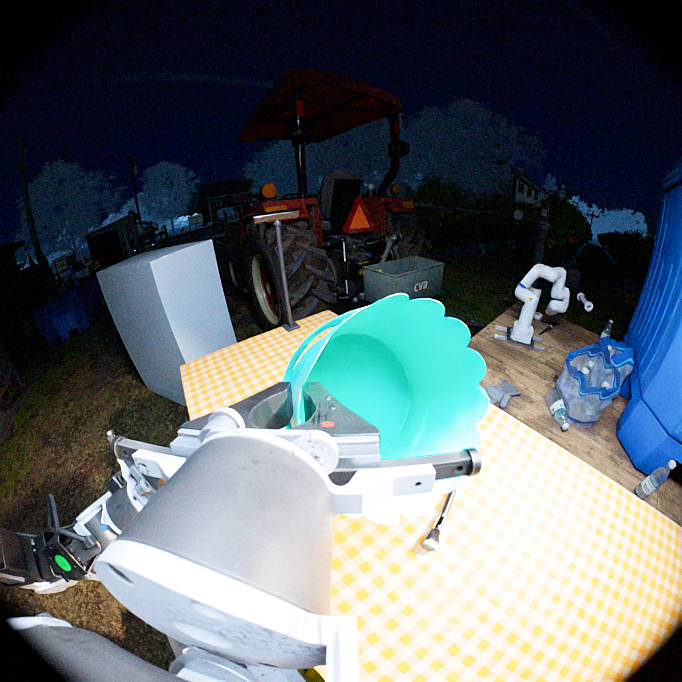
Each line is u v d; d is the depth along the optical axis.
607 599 0.130
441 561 0.311
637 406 0.527
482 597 0.238
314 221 1.872
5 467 0.706
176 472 0.053
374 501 0.078
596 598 0.145
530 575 0.244
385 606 0.255
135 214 3.297
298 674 0.252
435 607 0.242
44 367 2.107
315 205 1.778
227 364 0.833
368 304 2.260
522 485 0.406
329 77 1.178
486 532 0.341
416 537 0.358
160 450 0.090
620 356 0.695
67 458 1.079
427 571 0.300
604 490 0.324
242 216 1.985
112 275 1.172
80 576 0.104
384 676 0.148
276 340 0.961
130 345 1.543
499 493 0.404
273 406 0.149
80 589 0.399
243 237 2.046
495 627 0.184
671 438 0.339
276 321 2.207
